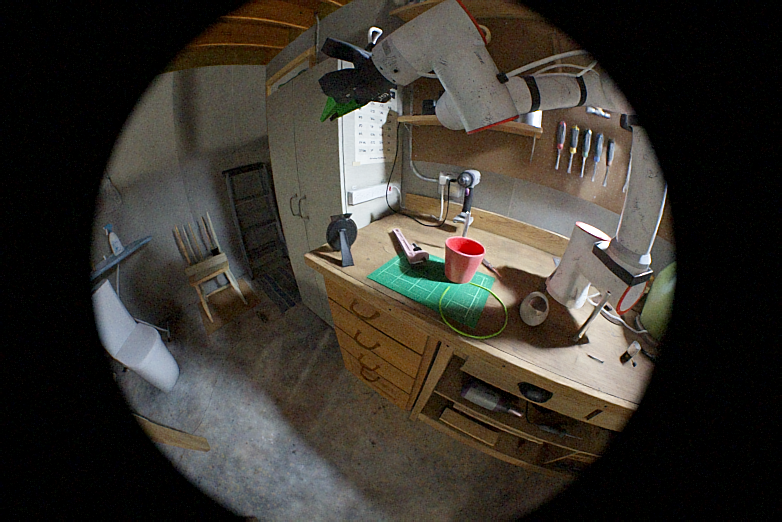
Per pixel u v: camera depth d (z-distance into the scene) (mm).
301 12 663
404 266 574
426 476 603
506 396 538
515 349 323
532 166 582
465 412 725
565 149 466
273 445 687
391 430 837
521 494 394
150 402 574
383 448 748
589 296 399
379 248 671
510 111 165
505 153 628
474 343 348
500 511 349
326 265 581
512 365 300
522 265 587
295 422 831
